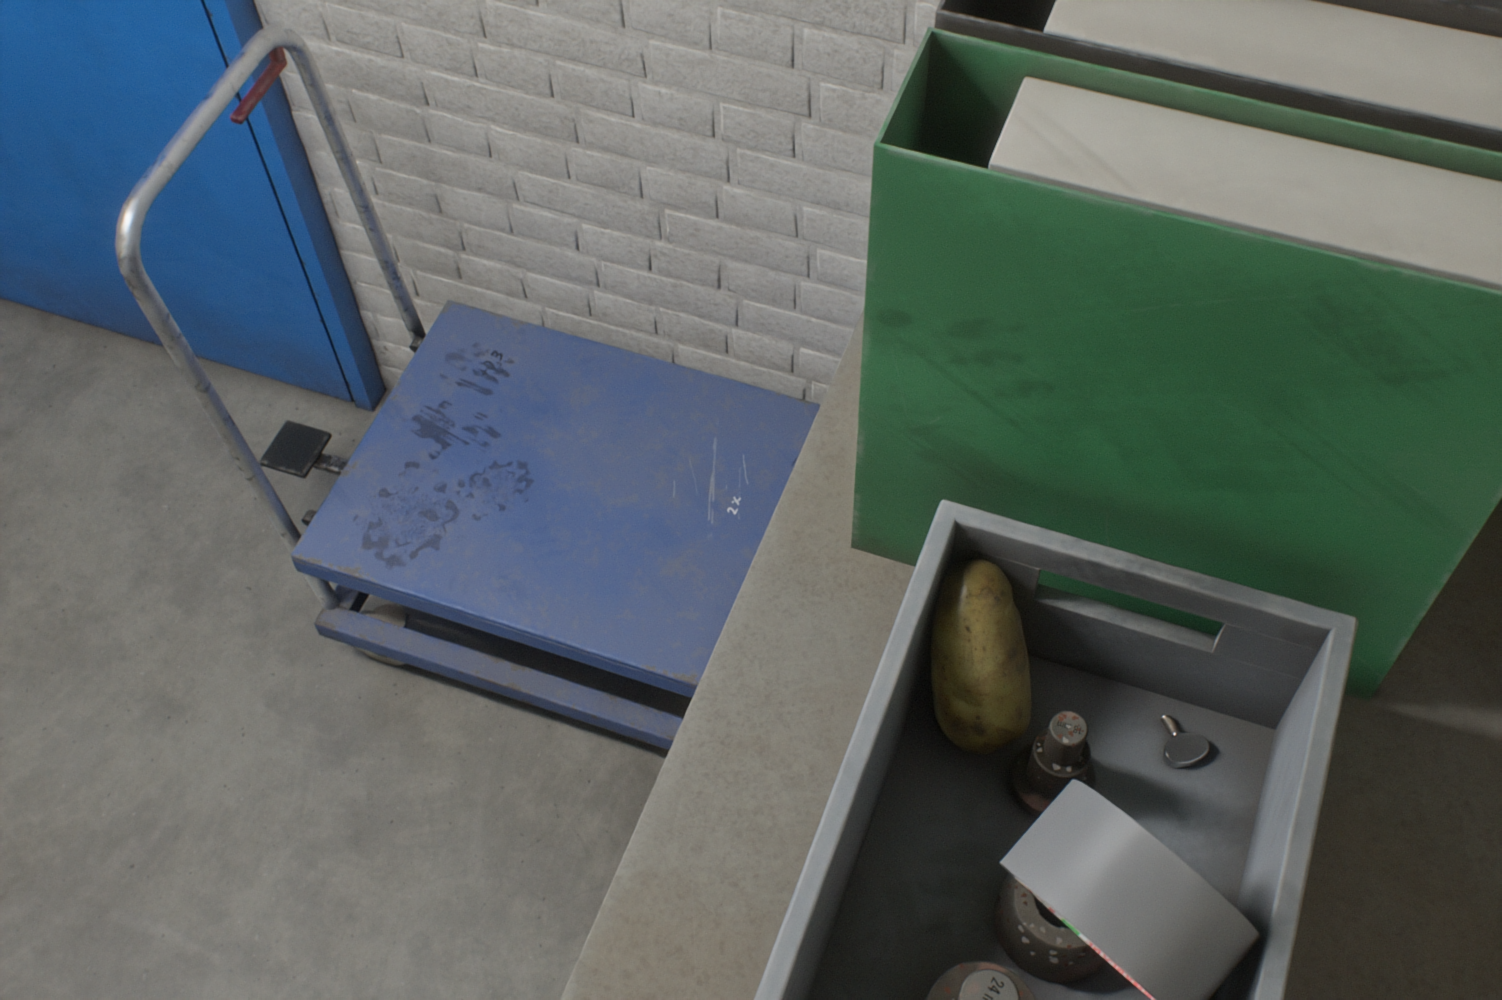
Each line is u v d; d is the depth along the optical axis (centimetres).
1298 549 80.7
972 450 83.5
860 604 93.2
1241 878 83.0
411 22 222.2
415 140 242.1
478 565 235.0
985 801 85.4
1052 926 78.3
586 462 244.4
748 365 257.5
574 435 247.1
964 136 76.8
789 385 257.6
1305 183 68.6
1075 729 80.1
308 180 256.3
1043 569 82.8
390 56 229.2
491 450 245.9
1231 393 73.4
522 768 261.4
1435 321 65.9
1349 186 68.4
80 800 260.1
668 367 253.8
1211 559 83.9
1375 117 69.7
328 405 301.4
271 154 247.5
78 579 282.2
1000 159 69.7
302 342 289.1
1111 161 69.5
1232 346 71.0
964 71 73.7
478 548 236.6
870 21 193.9
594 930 83.2
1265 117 70.0
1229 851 83.7
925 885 83.0
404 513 240.1
